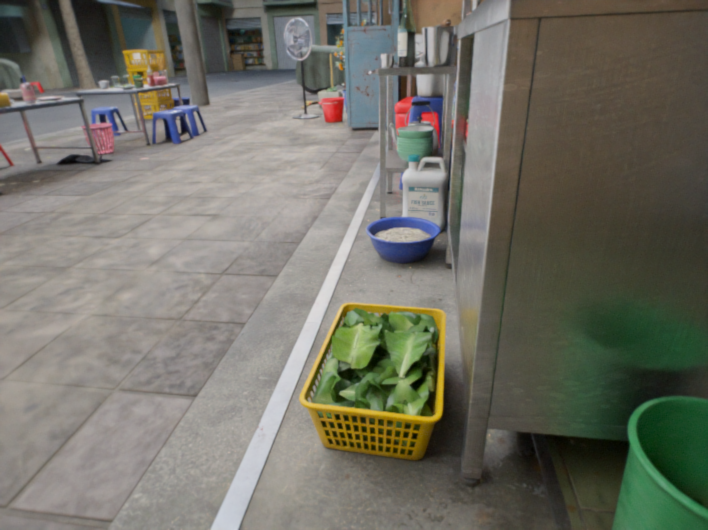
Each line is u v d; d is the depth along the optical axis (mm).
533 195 539
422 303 1326
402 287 1420
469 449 729
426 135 1864
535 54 474
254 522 719
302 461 824
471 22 843
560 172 523
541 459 808
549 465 795
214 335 1211
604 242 550
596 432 678
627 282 568
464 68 1256
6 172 3165
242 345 1163
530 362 642
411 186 1779
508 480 774
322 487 773
